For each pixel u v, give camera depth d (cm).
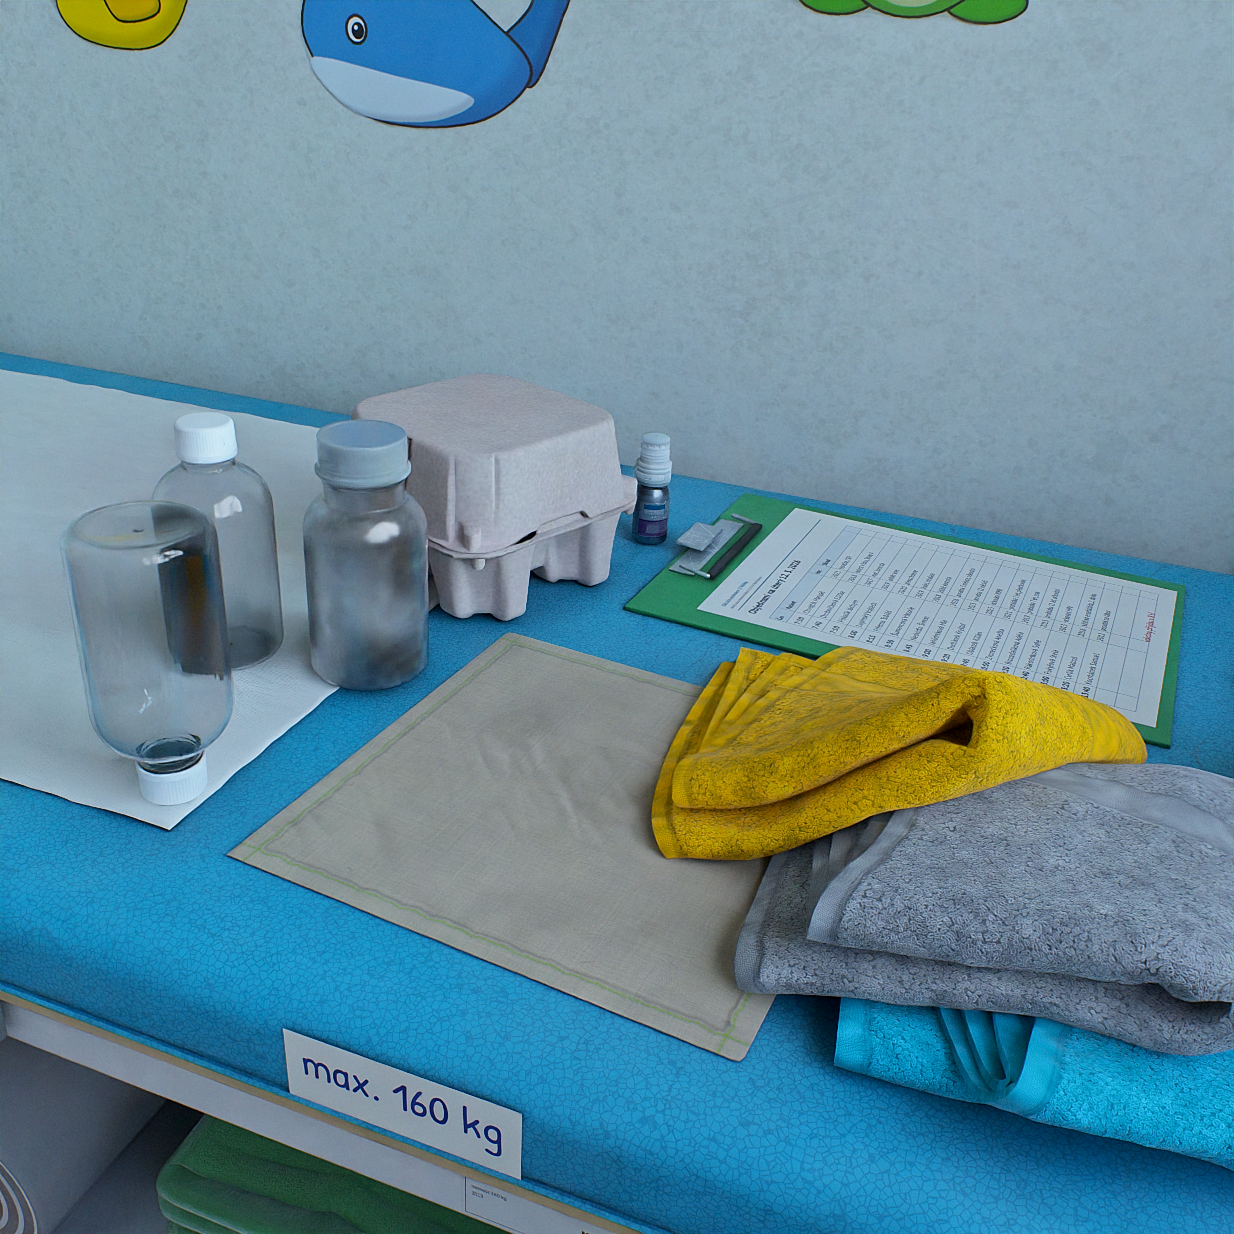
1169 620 77.5
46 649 67.3
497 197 98.0
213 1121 70.5
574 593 77.2
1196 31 76.8
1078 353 87.2
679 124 90.5
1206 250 81.6
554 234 97.6
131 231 112.0
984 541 88.3
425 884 51.5
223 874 51.6
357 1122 46.8
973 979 42.9
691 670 69.2
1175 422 86.8
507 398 76.6
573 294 99.1
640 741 62.2
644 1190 42.5
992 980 42.7
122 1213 80.3
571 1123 42.8
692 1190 41.6
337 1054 45.5
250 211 106.6
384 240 103.2
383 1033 45.1
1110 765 52.9
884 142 86.0
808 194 89.3
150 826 54.2
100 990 49.4
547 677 67.5
